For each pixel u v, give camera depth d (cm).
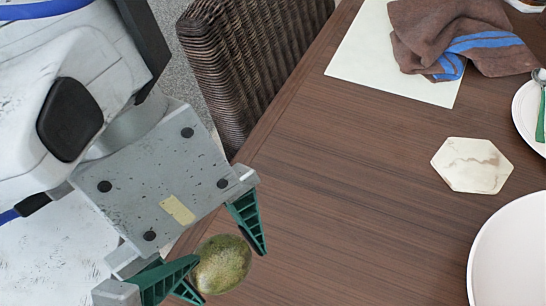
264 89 87.8
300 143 73.3
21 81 15.9
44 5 14.7
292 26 90.4
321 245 63.7
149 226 23.8
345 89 79.8
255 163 71.0
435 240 64.4
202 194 25.0
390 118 76.4
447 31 81.8
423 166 71.3
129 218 23.0
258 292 59.9
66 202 71.0
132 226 23.2
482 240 58.7
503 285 59.7
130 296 21.0
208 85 75.8
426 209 67.1
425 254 63.2
